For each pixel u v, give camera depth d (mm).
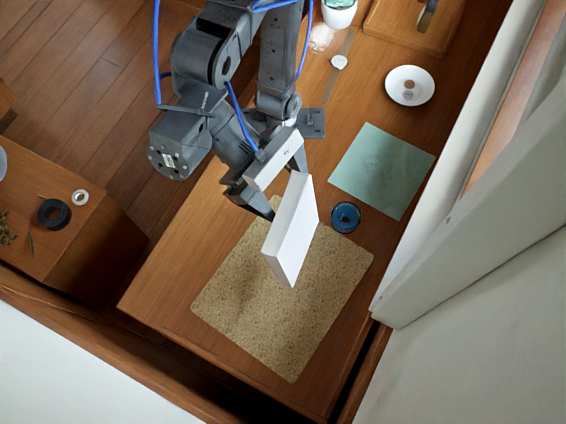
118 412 424
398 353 531
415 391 370
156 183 1930
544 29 724
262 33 795
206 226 963
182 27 2217
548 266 229
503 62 752
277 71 839
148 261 939
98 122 2041
